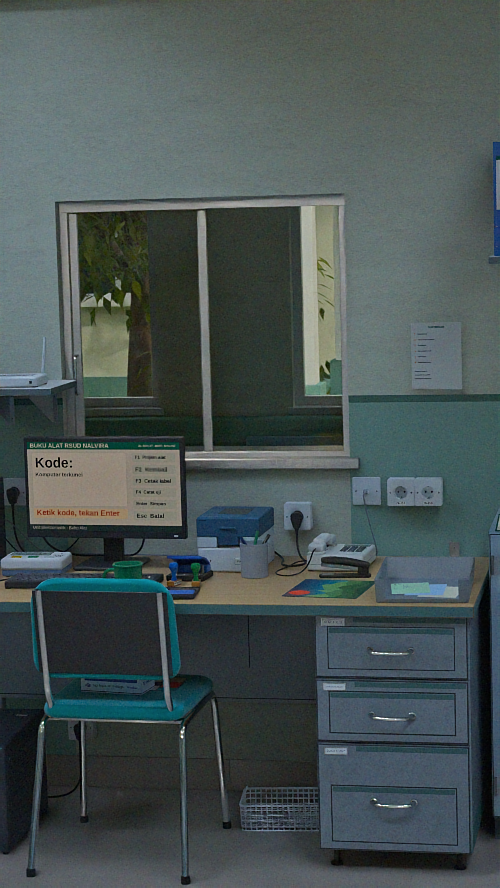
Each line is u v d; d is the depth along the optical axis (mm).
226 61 5979
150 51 6019
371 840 5433
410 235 5939
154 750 6290
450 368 5952
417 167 5910
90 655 5423
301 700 6106
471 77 5849
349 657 5381
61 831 5887
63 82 6082
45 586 5399
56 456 5963
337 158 5952
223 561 5856
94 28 6043
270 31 5944
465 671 5326
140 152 6063
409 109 5894
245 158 6004
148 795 6224
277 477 6107
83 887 5394
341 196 6004
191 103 6015
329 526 6095
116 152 6077
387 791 5407
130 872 5505
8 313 6205
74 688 5683
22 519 6279
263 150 5991
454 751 5358
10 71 6109
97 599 5372
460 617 5278
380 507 6057
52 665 5456
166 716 5430
